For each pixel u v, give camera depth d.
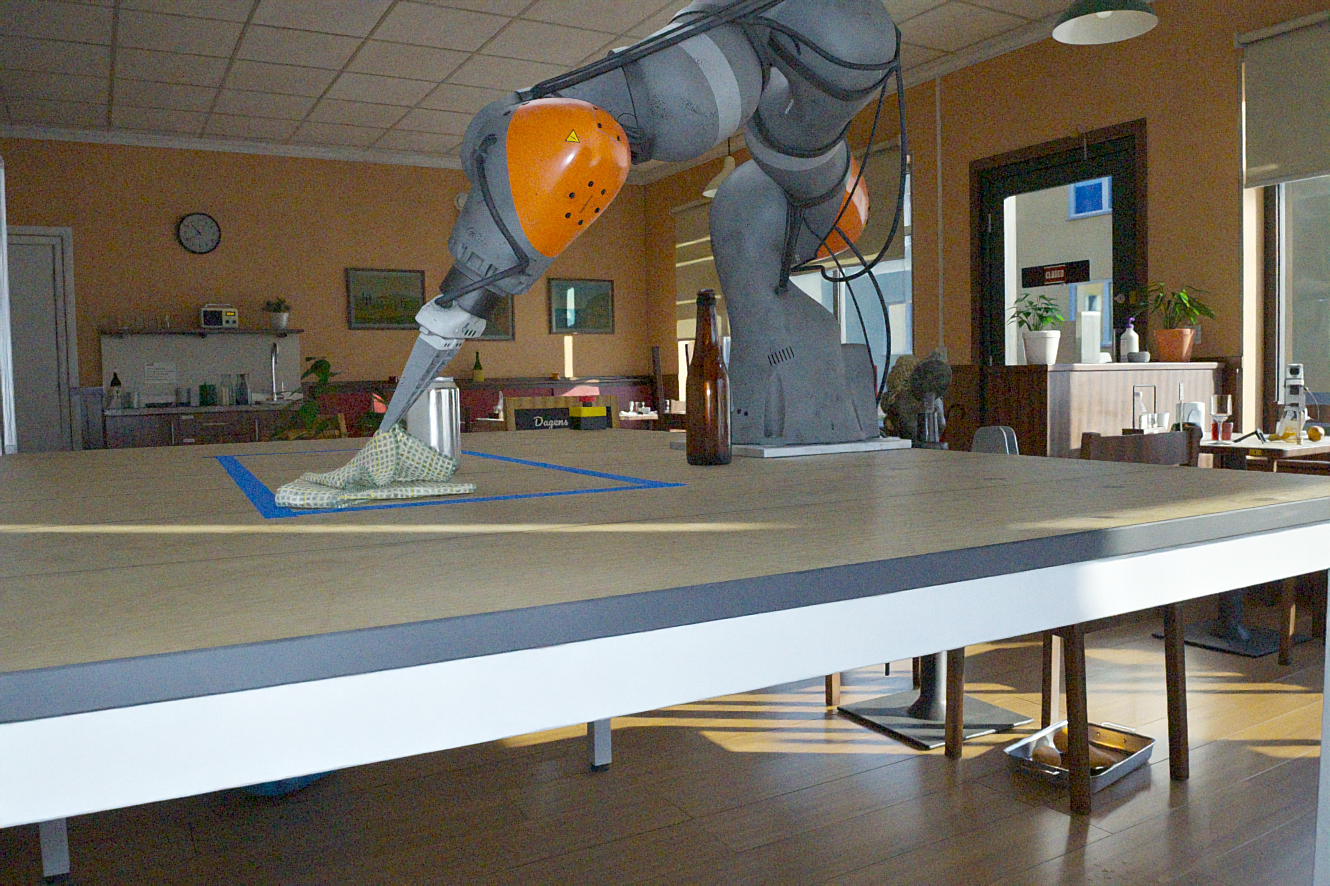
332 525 0.805
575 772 2.548
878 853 2.064
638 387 8.905
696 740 2.761
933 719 2.828
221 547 0.701
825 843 2.118
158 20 4.796
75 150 6.764
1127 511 0.781
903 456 1.384
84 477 1.328
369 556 0.652
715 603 0.546
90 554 0.678
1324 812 0.959
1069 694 2.220
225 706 0.438
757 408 1.490
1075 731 2.208
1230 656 3.399
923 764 2.541
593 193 0.983
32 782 0.402
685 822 2.240
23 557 0.669
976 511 0.804
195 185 7.163
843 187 1.420
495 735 0.500
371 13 4.840
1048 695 2.721
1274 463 4.055
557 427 5.029
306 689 0.455
